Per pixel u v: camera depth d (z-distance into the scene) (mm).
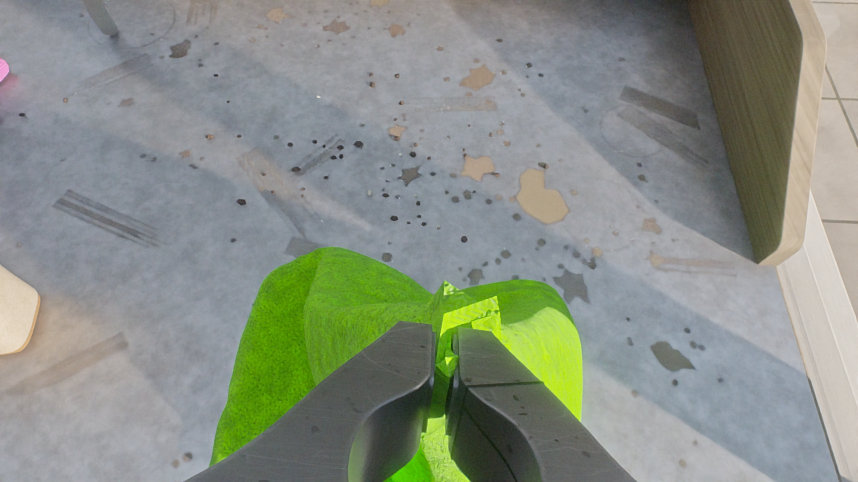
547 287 394
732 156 455
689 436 355
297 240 417
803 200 386
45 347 374
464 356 120
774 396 368
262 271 404
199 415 354
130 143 457
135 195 433
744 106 441
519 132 472
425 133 469
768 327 391
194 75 495
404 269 407
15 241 411
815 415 363
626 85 501
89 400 357
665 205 439
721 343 385
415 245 417
